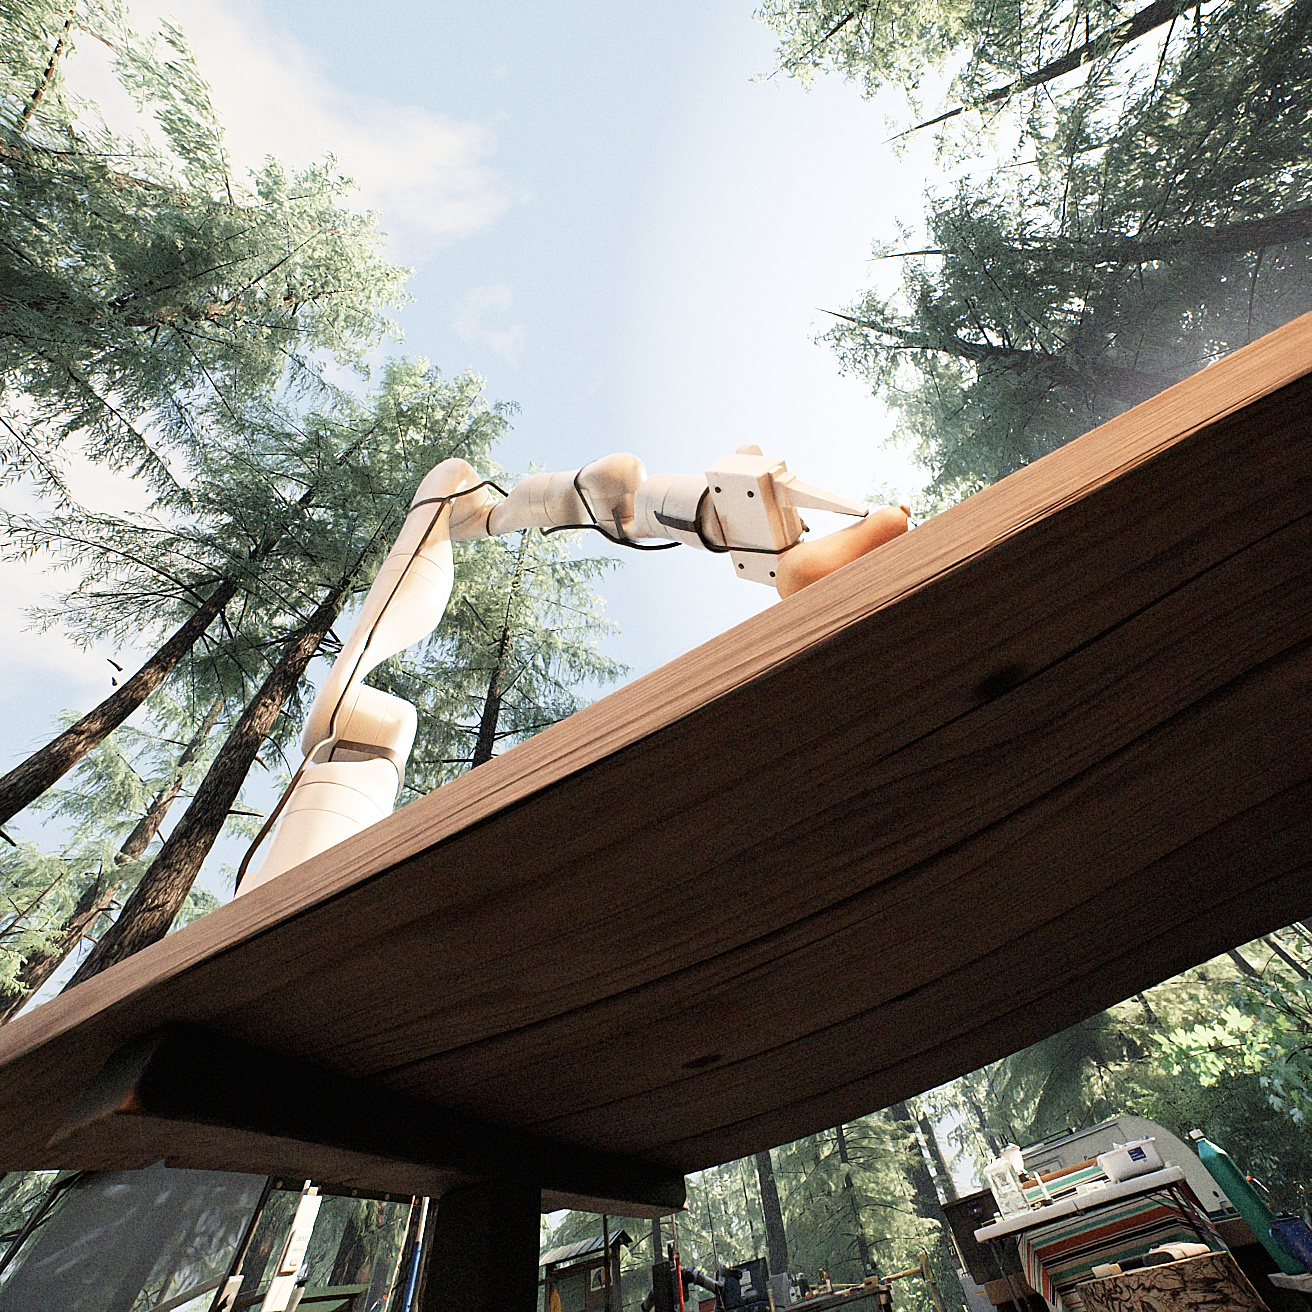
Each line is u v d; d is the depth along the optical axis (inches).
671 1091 17.11
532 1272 15.07
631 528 26.46
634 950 11.67
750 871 10.71
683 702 8.72
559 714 471.71
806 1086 19.05
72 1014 11.20
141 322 338.11
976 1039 19.82
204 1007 11.06
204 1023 11.42
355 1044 12.77
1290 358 7.30
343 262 474.50
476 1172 15.49
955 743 9.74
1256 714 11.34
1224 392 7.48
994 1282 127.20
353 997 11.50
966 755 9.97
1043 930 15.14
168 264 296.53
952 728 9.52
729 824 9.87
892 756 9.62
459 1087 14.93
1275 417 7.22
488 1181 15.76
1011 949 15.34
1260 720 11.51
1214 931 19.05
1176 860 14.63
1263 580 9.02
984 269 386.14
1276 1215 64.81
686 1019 13.97
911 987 15.33
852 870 11.28
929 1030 17.94
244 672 335.51
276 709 263.10
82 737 205.08
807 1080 18.63
